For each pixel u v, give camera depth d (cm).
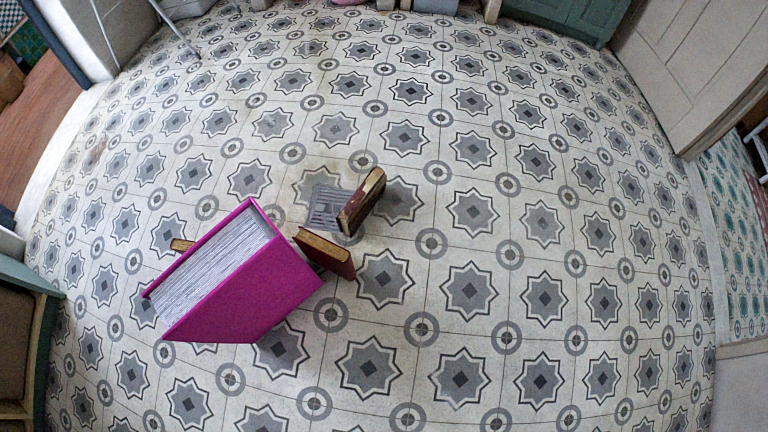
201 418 50.1
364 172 74.8
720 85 50.2
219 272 33.1
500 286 63.1
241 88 88.9
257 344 57.8
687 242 66.6
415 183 73.6
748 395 28.3
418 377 55.6
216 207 70.9
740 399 31.0
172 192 72.8
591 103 89.3
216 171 75.3
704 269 62.3
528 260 65.5
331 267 58.8
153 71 98.1
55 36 65.8
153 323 58.2
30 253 63.4
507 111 84.7
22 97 114.7
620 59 104.2
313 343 58.3
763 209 72.9
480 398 53.3
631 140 83.0
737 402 31.7
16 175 79.6
